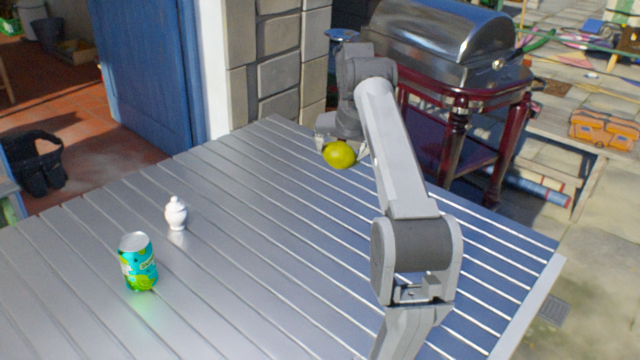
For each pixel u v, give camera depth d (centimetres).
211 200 123.3
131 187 127.6
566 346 184.5
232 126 249.1
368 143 57.3
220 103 247.3
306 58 275.0
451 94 177.4
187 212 111.6
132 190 125.1
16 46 452.0
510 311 95.6
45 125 319.1
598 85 436.9
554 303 203.2
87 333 86.3
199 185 128.6
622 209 266.4
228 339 86.7
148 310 91.5
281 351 85.1
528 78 186.0
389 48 202.9
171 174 133.3
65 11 444.3
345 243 111.0
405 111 252.9
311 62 280.1
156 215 116.6
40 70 402.8
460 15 179.8
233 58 230.6
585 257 230.0
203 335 87.3
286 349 85.5
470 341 88.8
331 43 507.5
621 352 183.2
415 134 230.5
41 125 318.9
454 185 241.9
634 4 352.4
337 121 77.0
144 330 87.5
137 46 266.8
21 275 98.6
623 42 459.3
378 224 47.2
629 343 187.1
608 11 371.3
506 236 116.0
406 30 194.0
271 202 124.9
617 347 185.1
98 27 290.0
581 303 204.2
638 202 273.2
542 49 524.8
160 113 279.4
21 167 240.9
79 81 386.3
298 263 104.6
